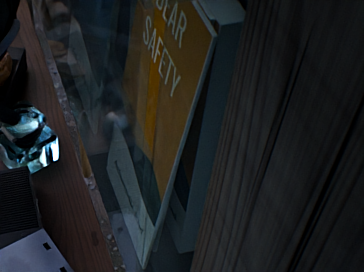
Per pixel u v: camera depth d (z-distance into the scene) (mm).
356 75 188
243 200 293
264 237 278
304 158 229
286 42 225
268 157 258
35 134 865
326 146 213
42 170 902
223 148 304
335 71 199
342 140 203
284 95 234
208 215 345
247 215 292
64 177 892
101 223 1973
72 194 873
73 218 848
